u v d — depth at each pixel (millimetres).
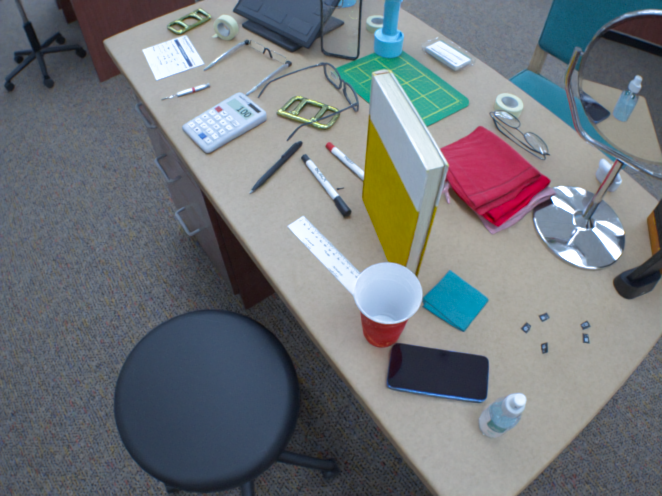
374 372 619
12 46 2418
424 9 2544
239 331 854
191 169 820
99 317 1471
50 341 1416
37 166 1849
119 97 2090
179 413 767
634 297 677
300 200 778
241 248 1257
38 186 1786
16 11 2681
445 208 773
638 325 654
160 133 1128
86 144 1917
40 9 2661
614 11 1122
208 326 858
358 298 574
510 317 664
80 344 1416
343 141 856
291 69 976
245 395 788
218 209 777
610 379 607
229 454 732
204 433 750
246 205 772
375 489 1202
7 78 2109
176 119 889
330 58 1000
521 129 886
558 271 708
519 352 634
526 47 2366
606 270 709
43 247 1620
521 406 488
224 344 840
